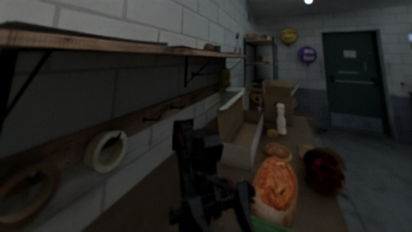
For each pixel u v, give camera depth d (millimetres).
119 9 621
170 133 861
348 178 1859
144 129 682
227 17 1865
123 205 556
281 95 1286
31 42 227
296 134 1108
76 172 472
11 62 364
